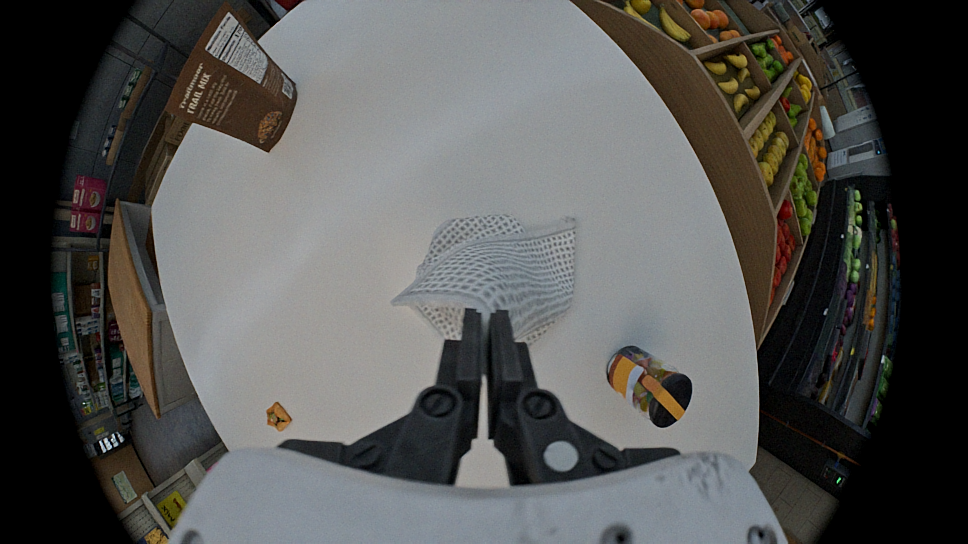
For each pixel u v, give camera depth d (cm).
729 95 36.0
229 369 34.2
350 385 33.6
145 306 37.5
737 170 33.0
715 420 32.8
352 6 31.9
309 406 33.9
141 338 37.4
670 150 31.8
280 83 26.9
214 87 15.9
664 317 32.6
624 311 32.7
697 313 32.4
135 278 37.5
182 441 137.5
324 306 33.4
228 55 15.4
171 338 52.2
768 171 34.5
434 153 32.6
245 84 20.4
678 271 32.3
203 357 34.4
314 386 33.8
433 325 32.8
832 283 61.5
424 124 32.5
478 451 33.5
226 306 33.9
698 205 32.0
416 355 33.3
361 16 32.0
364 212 32.9
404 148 32.6
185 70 10.1
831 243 72.7
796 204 41.5
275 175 33.0
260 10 78.8
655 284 32.5
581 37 31.5
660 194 32.1
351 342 33.4
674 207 32.1
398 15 31.9
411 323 33.2
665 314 32.5
